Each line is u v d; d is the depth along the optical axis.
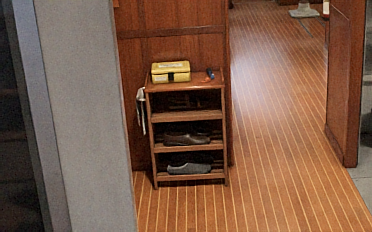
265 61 5.767
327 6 5.471
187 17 3.324
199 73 3.421
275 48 6.184
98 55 0.911
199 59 3.424
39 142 0.971
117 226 1.039
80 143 0.973
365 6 3.203
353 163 3.547
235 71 5.529
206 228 3.052
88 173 0.996
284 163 3.685
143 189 3.495
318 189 3.348
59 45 0.905
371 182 3.378
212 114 3.275
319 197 3.264
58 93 0.938
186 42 3.384
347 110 3.419
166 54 3.415
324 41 6.085
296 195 3.303
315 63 5.598
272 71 5.454
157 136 3.566
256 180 3.502
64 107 0.947
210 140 3.412
